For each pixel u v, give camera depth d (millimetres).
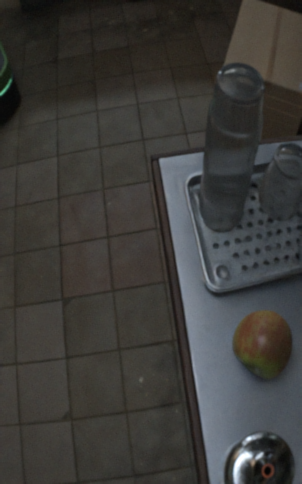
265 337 453
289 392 495
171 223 600
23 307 1544
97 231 1658
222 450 472
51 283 1578
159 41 2110
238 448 397
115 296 1546
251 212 600
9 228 1685
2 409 1387
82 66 2056
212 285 535
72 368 1443
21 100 1986
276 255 564
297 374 503
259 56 1537
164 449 1316
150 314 1512
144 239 1634
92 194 1729
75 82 2009
